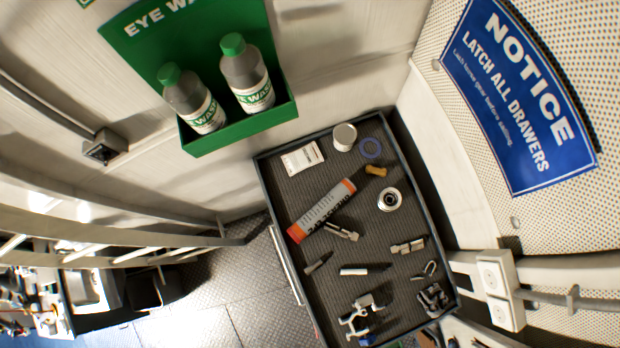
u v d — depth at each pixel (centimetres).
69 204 57.8
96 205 57.5
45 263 46.8
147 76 35.1
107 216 79.9
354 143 84.2
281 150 83.8
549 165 25.0
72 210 62.0
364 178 80.9
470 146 50.0
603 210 17.3
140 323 152.7
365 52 53.5
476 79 35.4
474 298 68.9
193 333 150.7
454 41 36.4
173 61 35.2
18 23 11.9
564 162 21.9
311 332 148.7
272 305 155.5
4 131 21.9
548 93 21.6
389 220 76.8
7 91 16.4
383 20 44.6
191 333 150.7
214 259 166.0
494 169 43.8
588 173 20.0
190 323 153.0
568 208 25.1
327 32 43.8
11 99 19.2
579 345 17.8
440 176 74.2
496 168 43.0
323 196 80.2
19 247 54.8
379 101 80.8
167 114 47.4
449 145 63.4
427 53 52.0
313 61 50.8
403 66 64.4
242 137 50.0
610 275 13.0
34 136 29.1
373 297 70.6
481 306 64.5
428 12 45.0
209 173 83.8
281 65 48.5
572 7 13.5
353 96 71.6
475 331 52.2
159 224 116.3
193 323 153.0
